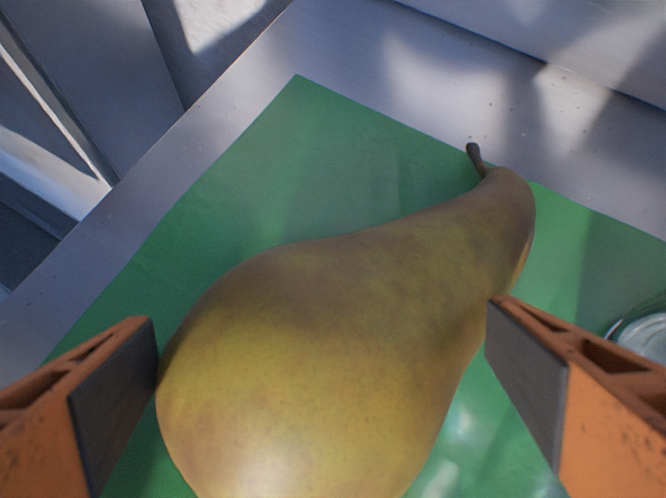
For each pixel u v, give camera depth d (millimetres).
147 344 97
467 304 101
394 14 208
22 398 70
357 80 191
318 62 195
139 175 170
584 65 185
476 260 107
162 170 171
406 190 167
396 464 83
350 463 78
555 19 177
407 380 83
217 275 151
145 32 325
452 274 102
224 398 78
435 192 167
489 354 101
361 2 211
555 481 126
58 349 141
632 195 168
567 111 184
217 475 79
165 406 87
